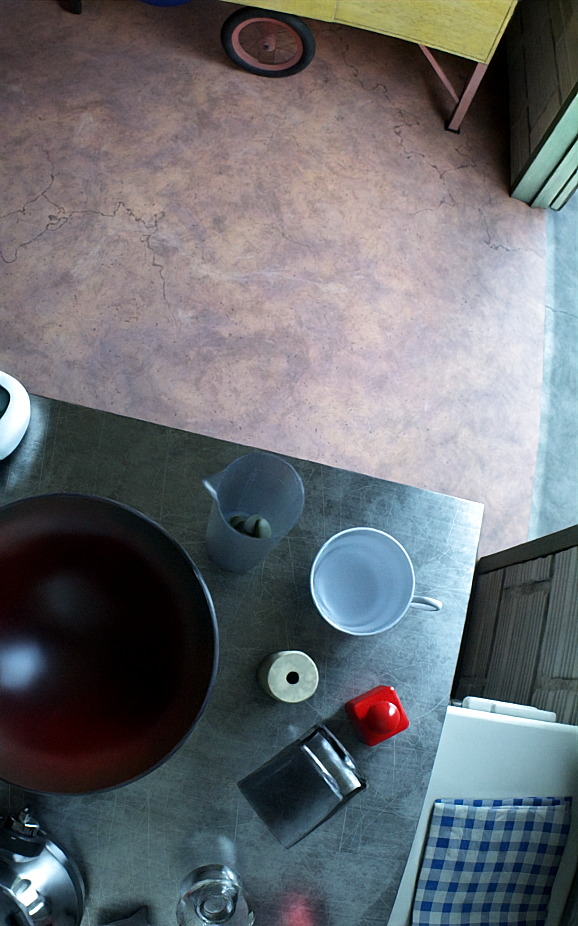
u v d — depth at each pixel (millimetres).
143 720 575
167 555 590
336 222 1781
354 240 1767
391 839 629
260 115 1881
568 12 1426
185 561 585
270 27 1765
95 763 553
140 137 1860
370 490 725
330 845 630
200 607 577
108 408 1650
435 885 741
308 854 628
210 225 1778
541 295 1729
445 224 1783
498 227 1784
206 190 1808
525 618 1227
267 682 604
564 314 1713
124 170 1829
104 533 606
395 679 674
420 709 665
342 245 1763
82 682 637
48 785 539
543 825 753
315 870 623
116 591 641
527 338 1695
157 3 2005
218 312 1712
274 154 1841
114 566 627
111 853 631
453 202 1804
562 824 752
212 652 565
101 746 569
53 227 1784
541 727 796
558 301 1724
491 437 1624
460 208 1798
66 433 744
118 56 1952
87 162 1839
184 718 555
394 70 1942
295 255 1754
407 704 667
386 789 644
